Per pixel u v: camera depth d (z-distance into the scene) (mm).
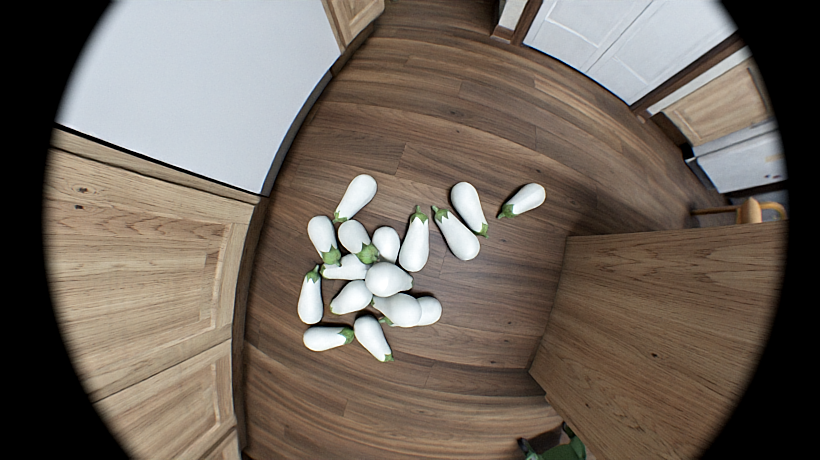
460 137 526
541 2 378
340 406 382
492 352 419
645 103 487
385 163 511
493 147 521
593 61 512
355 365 413
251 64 215
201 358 196
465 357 418
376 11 476
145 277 112
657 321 141
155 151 113
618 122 570
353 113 544
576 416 187
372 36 634
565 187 502
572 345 306
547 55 633
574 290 377
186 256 190
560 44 530
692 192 515
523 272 458
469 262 465
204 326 224
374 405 386
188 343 174
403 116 539
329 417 370
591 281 330
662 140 574
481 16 688
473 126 534
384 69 582
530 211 488
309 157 517
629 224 479
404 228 480
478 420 371
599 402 165
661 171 530
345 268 391
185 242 187
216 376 225
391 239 407
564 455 219
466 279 458
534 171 509
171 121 123
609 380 174
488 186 500
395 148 519
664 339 116
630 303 207
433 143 522
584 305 325
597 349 236
